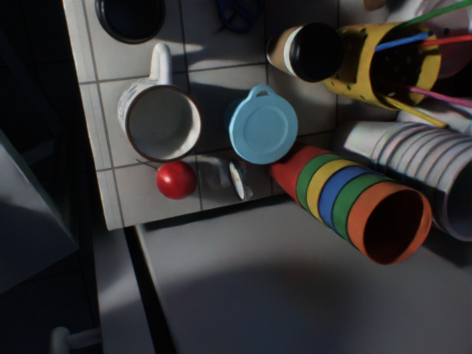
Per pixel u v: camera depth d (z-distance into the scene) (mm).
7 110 1218
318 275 484
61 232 575
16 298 1398
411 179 456
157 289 485
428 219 415
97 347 1555
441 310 414
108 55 499
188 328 416
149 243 585
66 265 1420
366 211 388
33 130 1258
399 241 436
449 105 574
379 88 592
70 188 785
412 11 566
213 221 635
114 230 631
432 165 437
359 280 469
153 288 517
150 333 431
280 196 704
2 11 1141
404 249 427
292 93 593
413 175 454
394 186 396
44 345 1483
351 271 487
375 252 431
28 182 541
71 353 1527
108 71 504
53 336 472
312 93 604
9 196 539
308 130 620
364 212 390
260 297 454
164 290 479
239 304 446
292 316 422
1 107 1211
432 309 416
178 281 494
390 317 410
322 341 386
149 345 398
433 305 421
